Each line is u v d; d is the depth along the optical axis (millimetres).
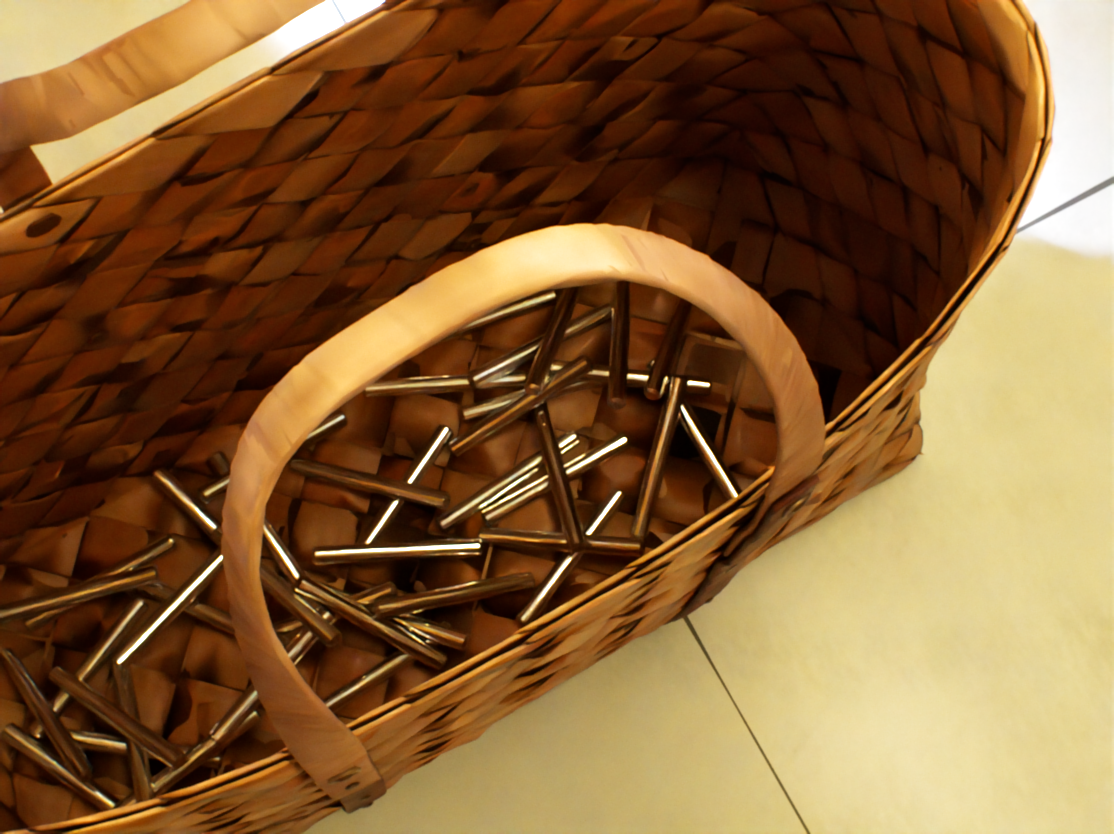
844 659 968
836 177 936
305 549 969
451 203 904
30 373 817
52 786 949
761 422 984
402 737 721
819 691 965
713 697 964
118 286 792
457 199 902
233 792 663
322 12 1032
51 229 706
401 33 724
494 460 979
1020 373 997
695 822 952
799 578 976
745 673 966
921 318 905
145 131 1019
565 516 952
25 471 900
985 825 953
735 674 966
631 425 983
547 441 967
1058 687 966
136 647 939
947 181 839
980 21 739
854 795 955
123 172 701
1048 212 1013
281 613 964
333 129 771
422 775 956
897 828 952
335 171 804
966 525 981
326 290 912
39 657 960
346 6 1033
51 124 563
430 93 786
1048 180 1017
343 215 852
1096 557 979
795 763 958
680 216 1005
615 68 862
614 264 497
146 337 851
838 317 995
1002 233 692
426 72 767
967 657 969
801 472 653
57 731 932
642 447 981
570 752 958
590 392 986
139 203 733
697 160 1000
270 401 490
